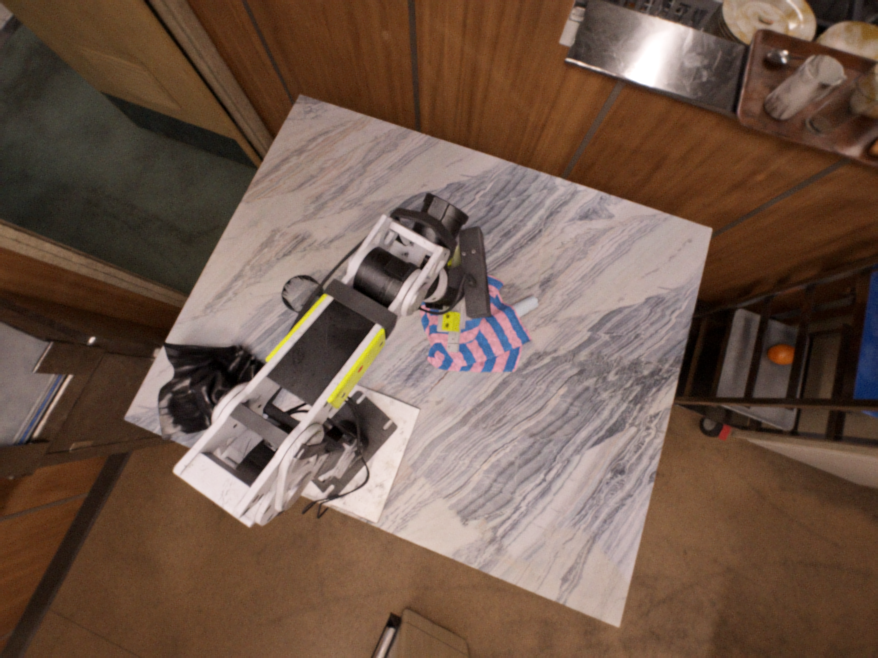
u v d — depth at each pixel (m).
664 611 1.369
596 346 0.730
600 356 0.726
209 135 1.596
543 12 0.720
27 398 0.735
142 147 1.808
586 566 0.645
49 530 1.265
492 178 0.812
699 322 1.424
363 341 0.286
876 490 1.457
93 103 1.866
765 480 1.467
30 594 1.285
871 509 1.442
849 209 0.861
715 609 1.369
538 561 0.647
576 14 0.871
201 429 0.684
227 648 1.346
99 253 1.687
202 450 0.239
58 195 1.753
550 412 0.703
